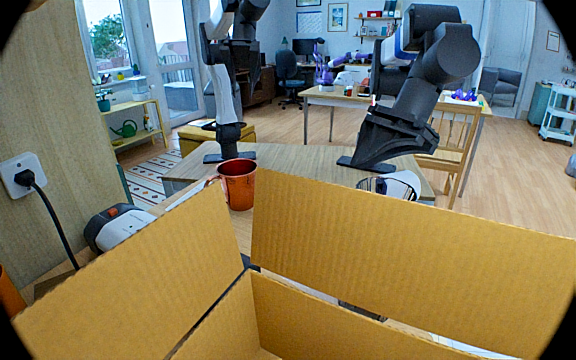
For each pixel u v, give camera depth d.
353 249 0.220
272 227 0.255
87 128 0.505
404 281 0.204
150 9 3.337
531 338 0.164
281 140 3.530
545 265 0.155
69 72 0.451
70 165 0.490
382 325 0.217
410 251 0.198
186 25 3.932
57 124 0.454
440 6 0.360
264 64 5.138
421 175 0.877
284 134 3.740
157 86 3.594
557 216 1.887
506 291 0.170
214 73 0.857
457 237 0.180
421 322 0.204
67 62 0.443
